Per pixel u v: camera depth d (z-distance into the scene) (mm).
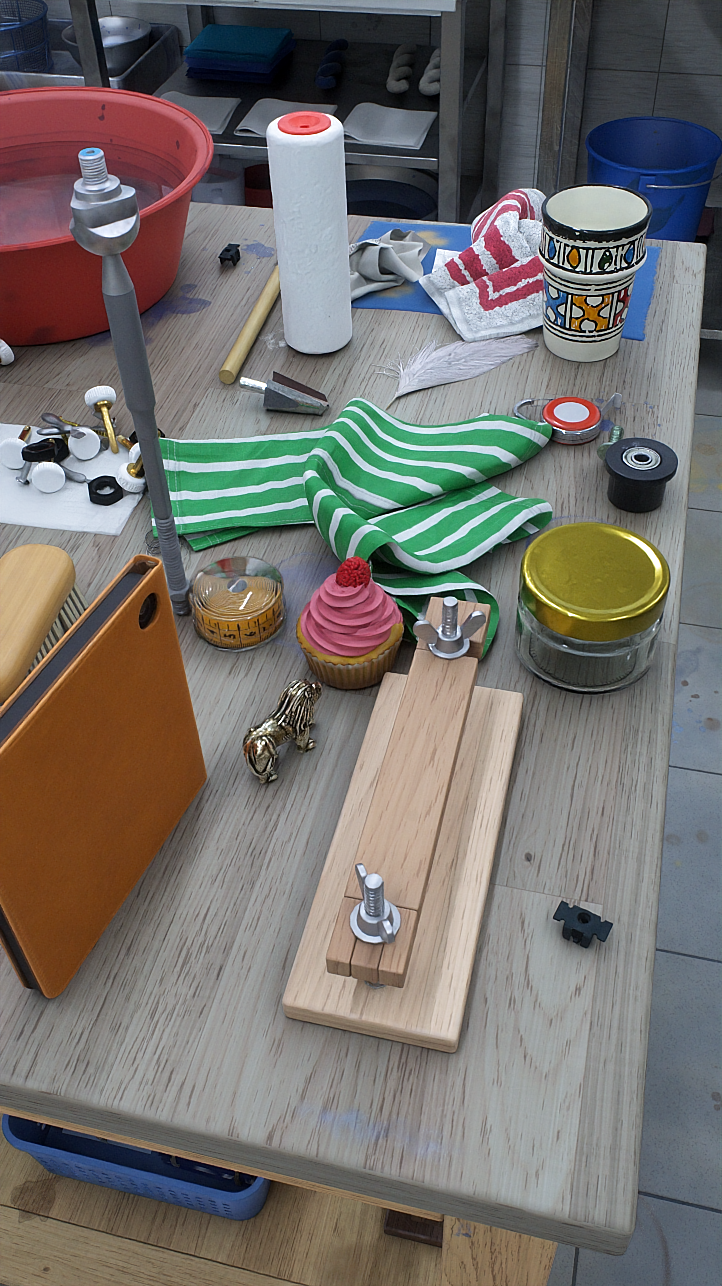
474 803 617
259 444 861
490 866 590
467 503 807
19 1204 1027
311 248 891
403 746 579
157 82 2550
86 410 919
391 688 677
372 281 1049
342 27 2539
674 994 1404
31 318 958
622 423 884
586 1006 550
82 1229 1011
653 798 635
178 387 938
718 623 1851
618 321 924
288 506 818
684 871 1527
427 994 540
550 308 925
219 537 799
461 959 552
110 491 841
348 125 2170
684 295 1017
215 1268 986
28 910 512
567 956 569
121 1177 987
